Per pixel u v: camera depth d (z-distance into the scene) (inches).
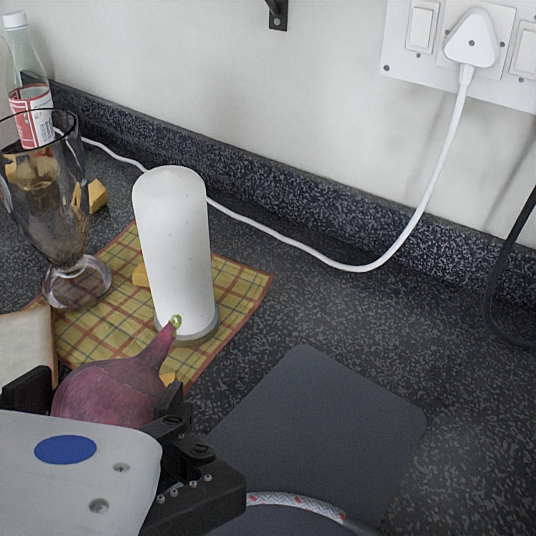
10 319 12.81
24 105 20.93
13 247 16.81
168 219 10.53
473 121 13.65
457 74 11.91
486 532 8.03
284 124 18.43
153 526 3.86
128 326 13.74
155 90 22.50
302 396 11.50
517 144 13.00
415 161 15.54
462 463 9.43
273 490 8.88
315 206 18.47
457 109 11.67
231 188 21.15
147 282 15.40
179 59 20.51
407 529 8.13
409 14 11.93
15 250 16.65
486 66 10.42
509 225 14.20
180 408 7.00
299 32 16.19
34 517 3.17
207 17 18.46
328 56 15.91
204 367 12.47
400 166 16.00
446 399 11.26
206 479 4.76
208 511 4.30
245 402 11.27
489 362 12.36
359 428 10.46
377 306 15.00
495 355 12.59
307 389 11.72
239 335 13.76
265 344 13.45
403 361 12.71
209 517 4.29
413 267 16.73
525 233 13.92
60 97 27.97
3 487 3.46
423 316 14.46
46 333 12.51
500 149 13.43
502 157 13.48
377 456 9.66
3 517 3.11
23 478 3.63
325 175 18.26
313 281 16.22
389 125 15.59
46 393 7.43
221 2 17.70
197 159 21.76
